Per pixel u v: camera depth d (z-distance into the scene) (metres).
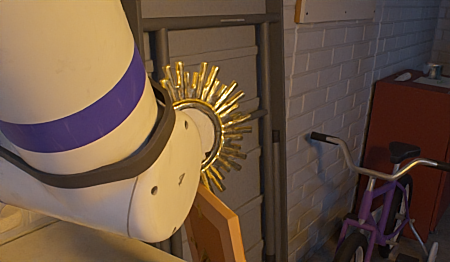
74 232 0.895
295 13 1.599
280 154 1.421
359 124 2.453
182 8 1.062
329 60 1.940
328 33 1.871
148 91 0.324
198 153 0.394
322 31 1.820
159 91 0.358
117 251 0.846
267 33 1.284
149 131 0.325
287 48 1.616
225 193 1.265
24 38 0.230
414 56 3.144
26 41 0.232
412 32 2.968
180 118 0.358
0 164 0.360
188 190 0.388
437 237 2.566
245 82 1.299
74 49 0.249
